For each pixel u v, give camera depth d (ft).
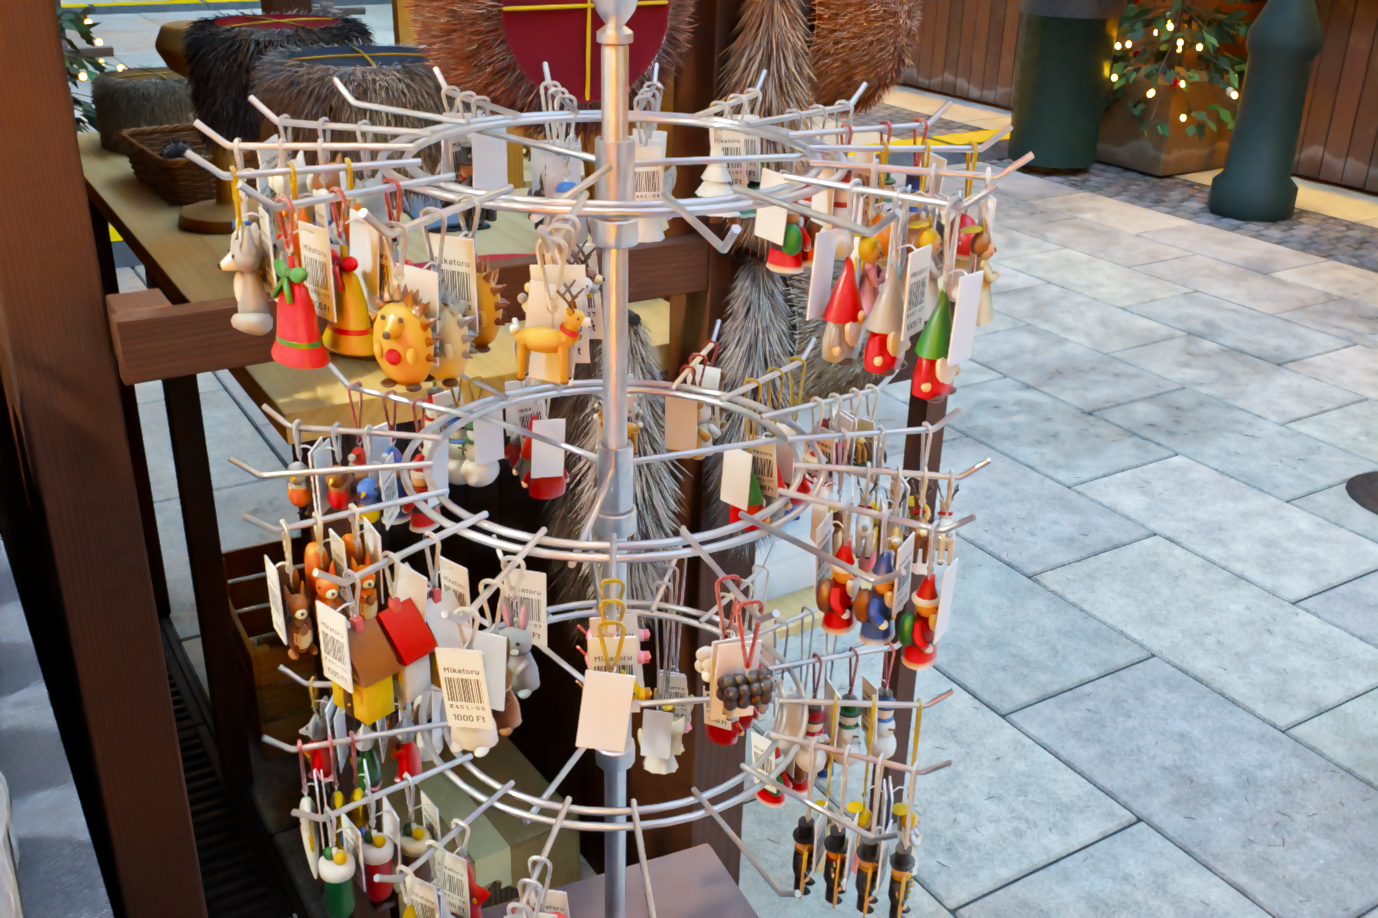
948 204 1.670
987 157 21.044
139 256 5.293
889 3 3.793
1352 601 8.679
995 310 14.095
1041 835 6.533
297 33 4.387
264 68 3.801
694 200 1.707
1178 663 7.964
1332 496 10.113
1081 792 6.841
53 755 2.249
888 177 2.169
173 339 3.212
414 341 1.541
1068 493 10.059
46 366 3.302
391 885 2.154
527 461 2.622
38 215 3.166
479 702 1.704
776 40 3.591
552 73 3.081
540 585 1.866
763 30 3.588
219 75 4.397
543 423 2.504
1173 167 20.165
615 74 1.897
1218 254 16.264
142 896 4.005
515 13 2.979
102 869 5.225
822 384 4.212
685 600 4.522
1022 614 8.437
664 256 3.864
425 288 1.564
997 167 20.532
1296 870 6.349
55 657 5.034
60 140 3.132
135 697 3.754
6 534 7.056
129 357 3.174
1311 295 14.812
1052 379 12.244
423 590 1.856
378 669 1.799
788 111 2.226
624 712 1.696
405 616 1.856
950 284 2.083
